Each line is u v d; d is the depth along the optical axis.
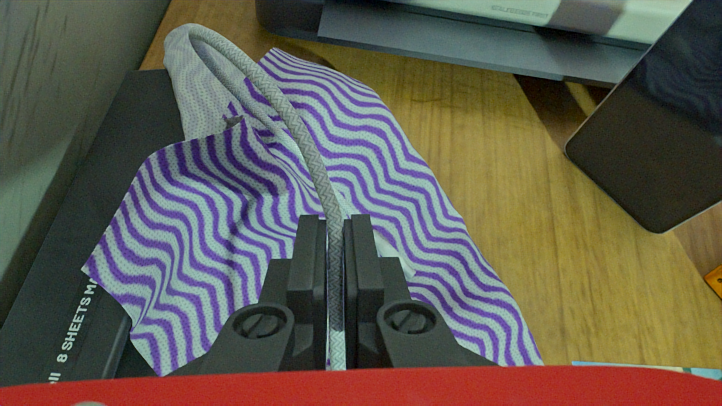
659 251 0.263
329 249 0.114
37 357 0.163
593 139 0.264
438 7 0.275
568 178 0.281
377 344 0.079
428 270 0.239
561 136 0.297
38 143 0.228
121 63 0.295
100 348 0.160
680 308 0.248
